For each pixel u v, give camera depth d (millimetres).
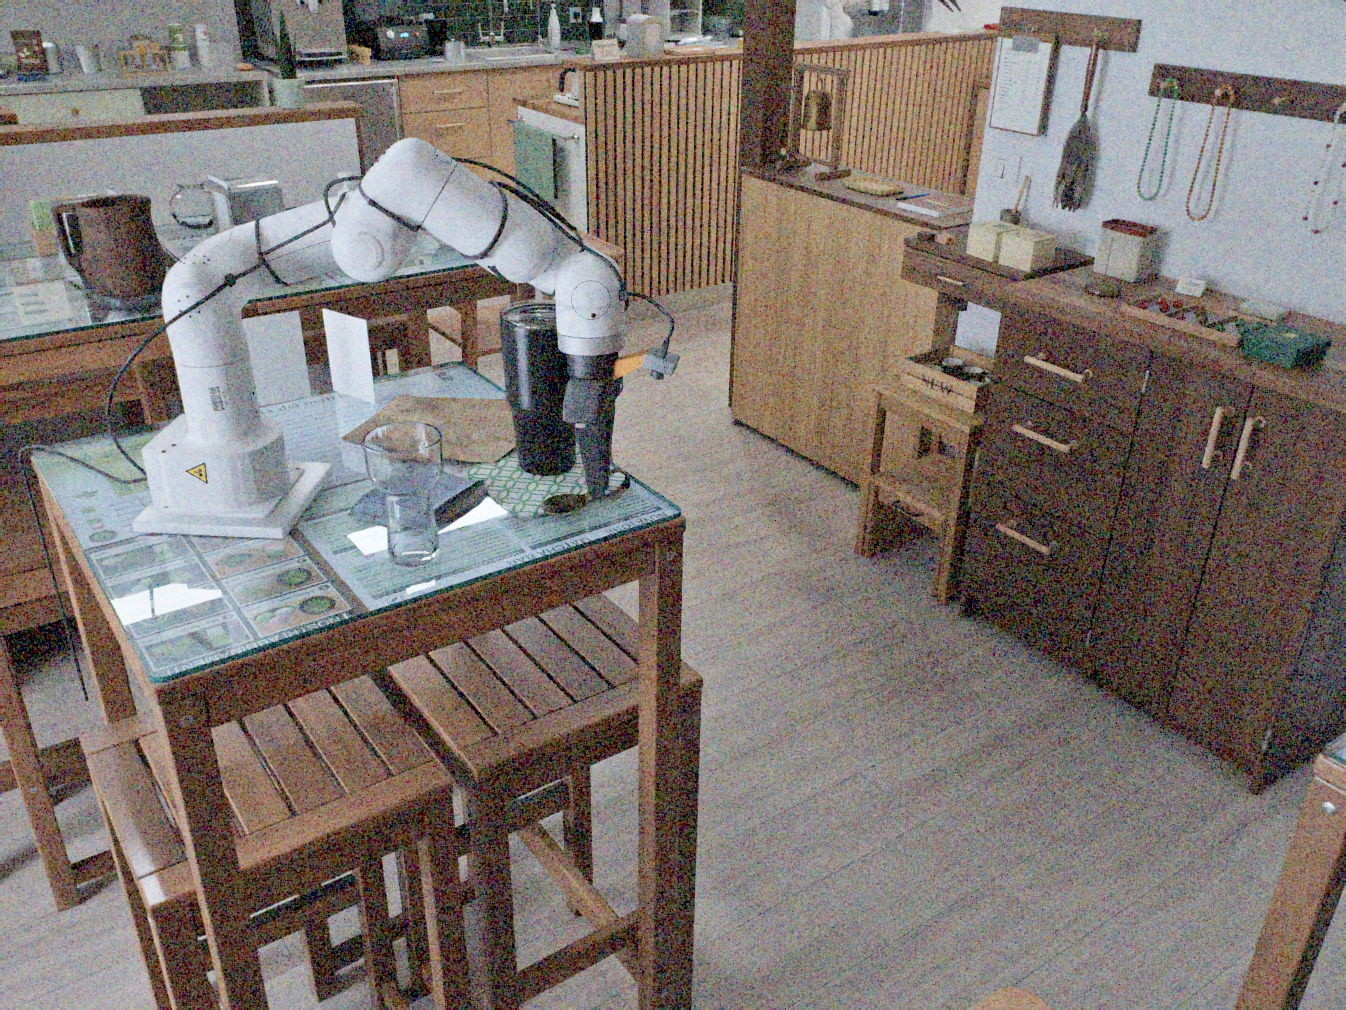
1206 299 2632
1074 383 2621
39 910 2216
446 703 1594
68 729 2684
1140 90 2723
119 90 5372
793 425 3974
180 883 1303
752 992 2068
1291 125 2470
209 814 1193
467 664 1674
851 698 2823
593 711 1582
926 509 3142
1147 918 2235
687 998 1958
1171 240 2755
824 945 2162
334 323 1671
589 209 4890
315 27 5811
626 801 2493
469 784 1506
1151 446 2501
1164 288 2703
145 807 1409
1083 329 2564
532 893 2263
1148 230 2693
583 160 4815
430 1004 2038
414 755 1498
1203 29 2569
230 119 2929
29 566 1920
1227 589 2443
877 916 2225
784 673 2910
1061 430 2684
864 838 2407
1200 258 2708
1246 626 2430
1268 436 2283
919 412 3093
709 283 5412
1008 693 2852
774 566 3372
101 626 1647
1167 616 2582
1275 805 2519
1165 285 2724
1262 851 2397
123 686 1702
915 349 3408
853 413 3705
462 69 6079
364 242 1235
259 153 3001
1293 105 2439
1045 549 2760
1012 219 3017
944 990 2080
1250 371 2257
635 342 5030
